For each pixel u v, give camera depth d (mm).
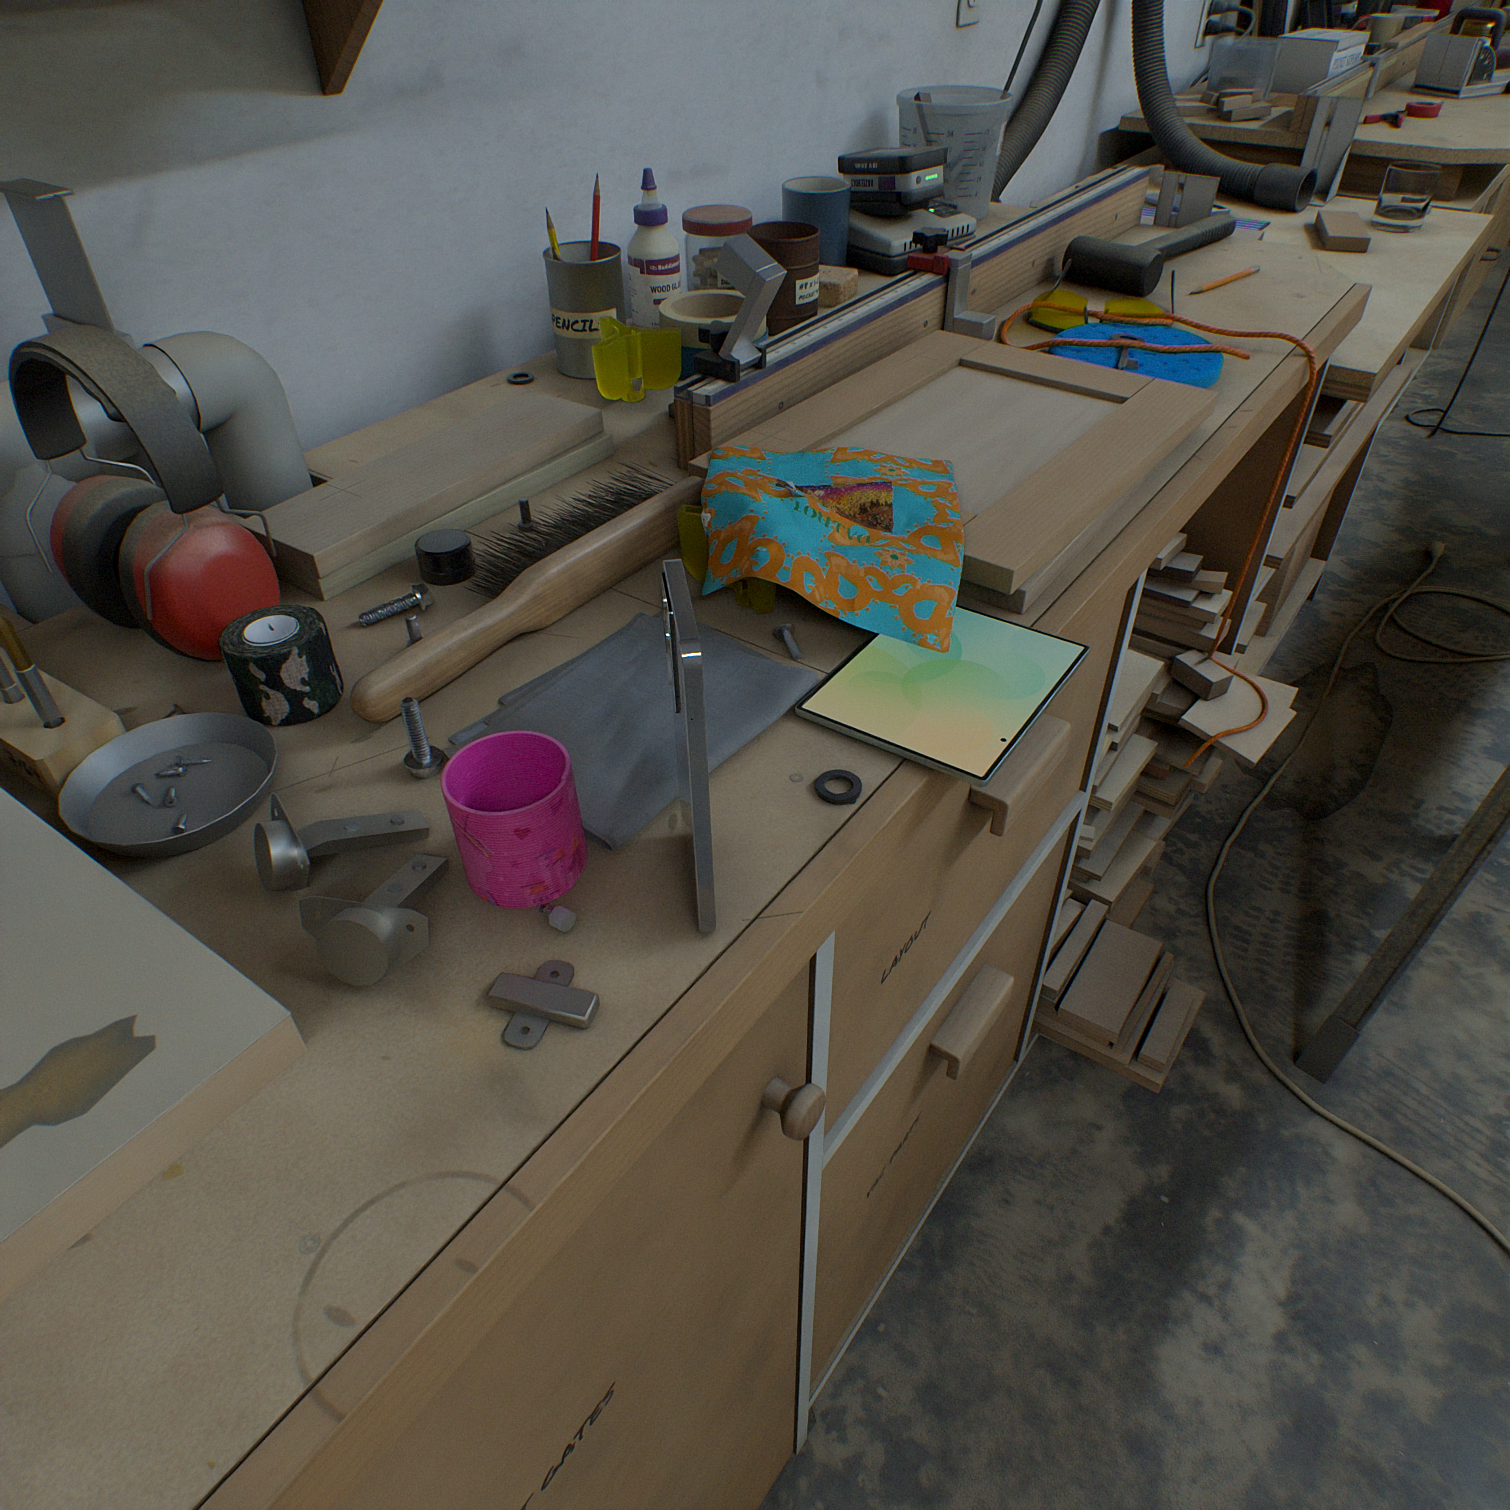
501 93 1017
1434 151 1882
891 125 1566
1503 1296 1230
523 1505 551
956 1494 1087
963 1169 1357
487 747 531
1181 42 2362
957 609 723
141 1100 361
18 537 715
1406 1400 1148
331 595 751
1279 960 1608
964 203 1538
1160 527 837
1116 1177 1346
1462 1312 1217
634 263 1108
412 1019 476
